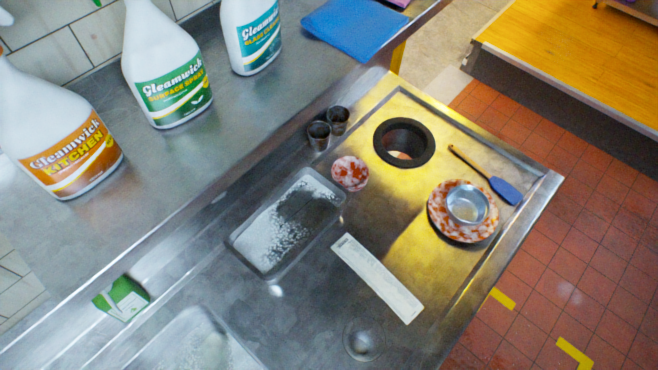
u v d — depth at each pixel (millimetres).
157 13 480
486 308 1866
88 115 484
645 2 2573
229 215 1104
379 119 1330
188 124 609
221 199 1059
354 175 1173
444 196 1170
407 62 2725
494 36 2496
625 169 2310
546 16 2619
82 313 890
